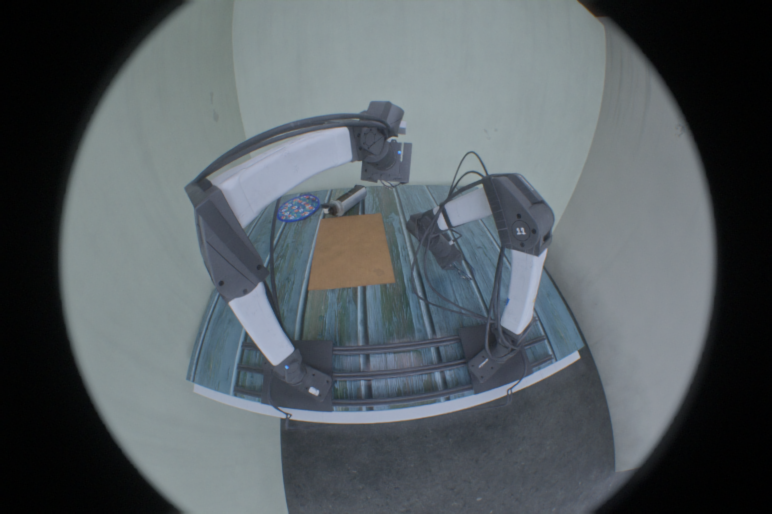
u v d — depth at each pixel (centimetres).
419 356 49.6
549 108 83.1
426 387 43.5
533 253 26.3
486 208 32.6
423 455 82.1
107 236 14.3
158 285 36.0
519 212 25.3
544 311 56.7
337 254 76.0
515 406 98.0
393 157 38.0
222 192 13.0
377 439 91.1
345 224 89.5
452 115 94.9
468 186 31.1
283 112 82.8
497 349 42.1
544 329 51.9
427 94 85.5
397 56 68.1
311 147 20.9
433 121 97.8
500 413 96.6
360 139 25.3
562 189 134.5
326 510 47.9
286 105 80.2
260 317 24.9
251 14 28.5
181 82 25.4
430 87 82.3
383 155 32.3
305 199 105.5
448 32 55.5
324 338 52.9
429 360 48.7
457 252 58.6
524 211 24.4
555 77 63.6
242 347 46.2
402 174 44.0
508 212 27.1
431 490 62.3
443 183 129.5
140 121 16.0
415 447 86.6
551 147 105.9
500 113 91.9
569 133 94.2
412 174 123.1
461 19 47.4
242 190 15.8
